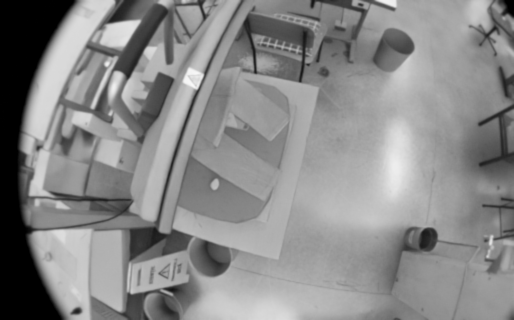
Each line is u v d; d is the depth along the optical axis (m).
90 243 0.744
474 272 0.776
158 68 0.705
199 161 0.766
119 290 1.183
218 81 0.807
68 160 0.656
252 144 0.783
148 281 1.052
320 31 1.350
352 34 1.837
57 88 0.545
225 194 0.753
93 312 1.194
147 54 0.916
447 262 1.038
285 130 0.794
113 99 0.241
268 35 1.128
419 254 1.396
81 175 0.752
